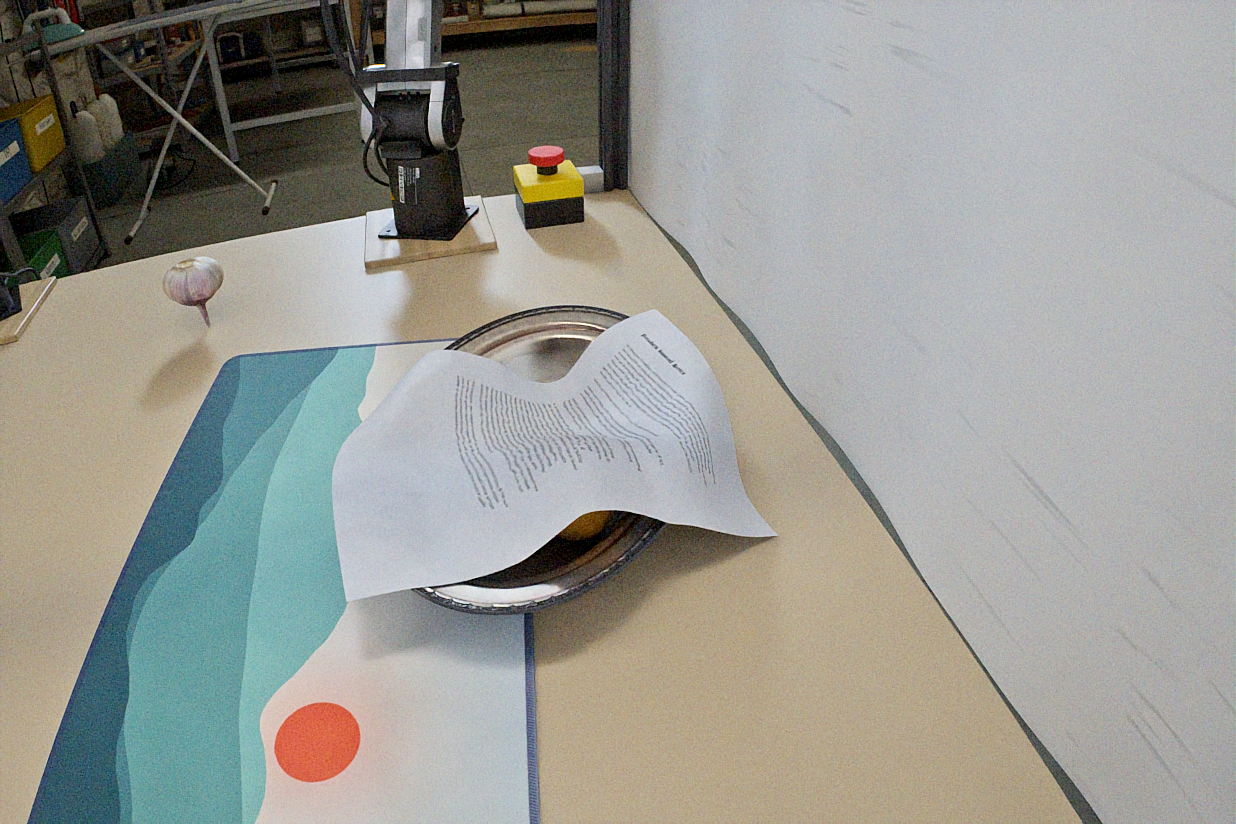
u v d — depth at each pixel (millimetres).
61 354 624
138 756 318
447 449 466
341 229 819
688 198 728
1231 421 212
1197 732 238
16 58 2364
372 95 690
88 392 573
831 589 421
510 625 398
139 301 701
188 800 303
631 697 367
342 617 399
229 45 4821
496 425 509
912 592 417
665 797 323
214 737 333
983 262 332
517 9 5147
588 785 328
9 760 306
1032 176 285
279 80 4906
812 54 439
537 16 5197
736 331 639
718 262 669
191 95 4516
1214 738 229
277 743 334
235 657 372
